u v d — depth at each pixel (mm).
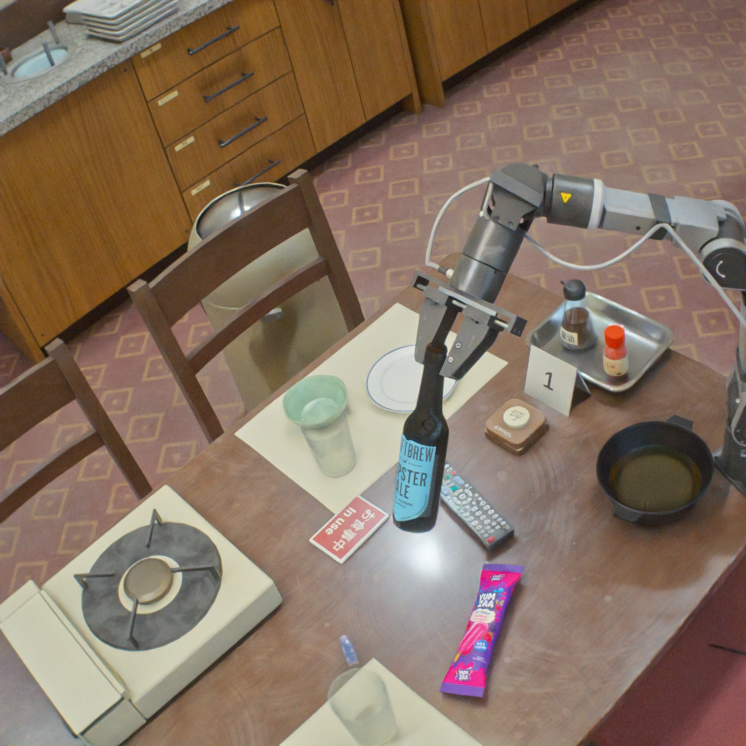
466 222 3101
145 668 1213
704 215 1026
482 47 3702
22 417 1677
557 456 1408
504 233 1036
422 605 1274
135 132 2858
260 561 1384
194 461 1559
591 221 1035
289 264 2141
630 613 1194
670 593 1200
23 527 2537
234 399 2727
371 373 1598
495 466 1420
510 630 1217
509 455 1429
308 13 3112
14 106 2556
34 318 2881
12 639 1255
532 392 1501
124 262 3039
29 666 1216
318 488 1462
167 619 1262
